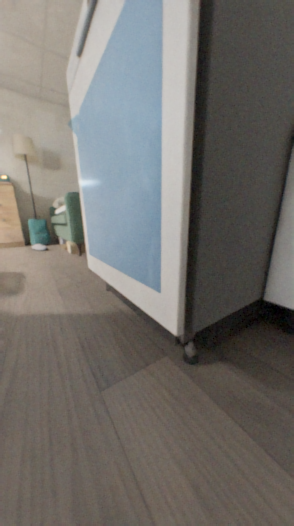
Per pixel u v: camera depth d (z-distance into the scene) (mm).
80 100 533
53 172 2834
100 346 469
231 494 213
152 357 427
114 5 310
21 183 2645
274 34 278
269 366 394
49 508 205
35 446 262
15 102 2418
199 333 420
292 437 266
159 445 260
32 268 1285
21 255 1810
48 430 282
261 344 463
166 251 301
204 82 234
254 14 246
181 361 413
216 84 237
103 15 346
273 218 416
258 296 469
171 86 234
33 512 203
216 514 198
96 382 364
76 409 313
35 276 1092
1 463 245
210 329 392
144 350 451
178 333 315
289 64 316
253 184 339
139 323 570
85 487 221
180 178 247
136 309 570
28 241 2856
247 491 215
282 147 367
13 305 714
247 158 310
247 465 237
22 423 293
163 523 193
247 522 193
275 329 524
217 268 335
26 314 641
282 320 527
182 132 231
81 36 425
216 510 201
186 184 248
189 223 292
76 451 256
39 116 2587
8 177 2429
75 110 590
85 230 739
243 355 427
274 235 440
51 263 1428
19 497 214
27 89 2361
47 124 2658
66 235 1864
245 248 376
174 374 379
